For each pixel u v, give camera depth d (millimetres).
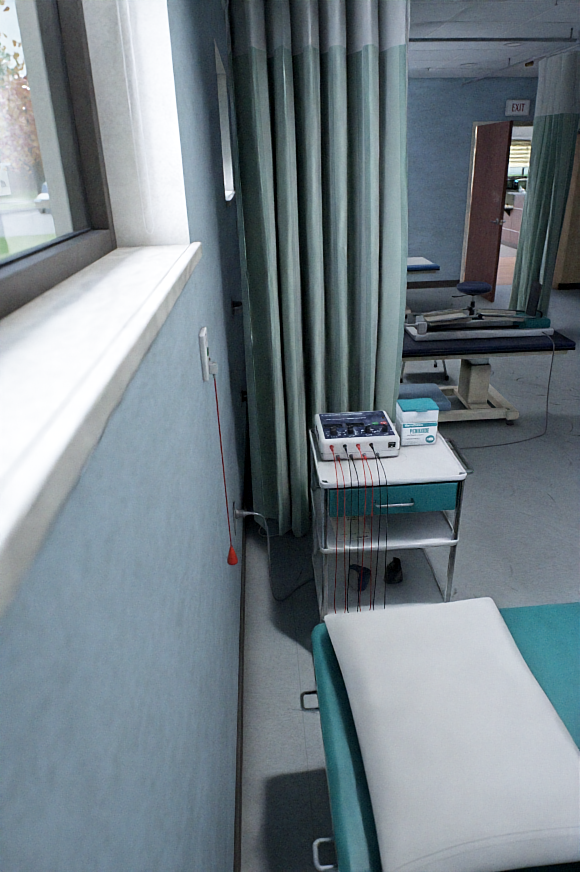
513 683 1120
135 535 637
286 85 1834
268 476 2619
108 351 545
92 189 1182
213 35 2542
